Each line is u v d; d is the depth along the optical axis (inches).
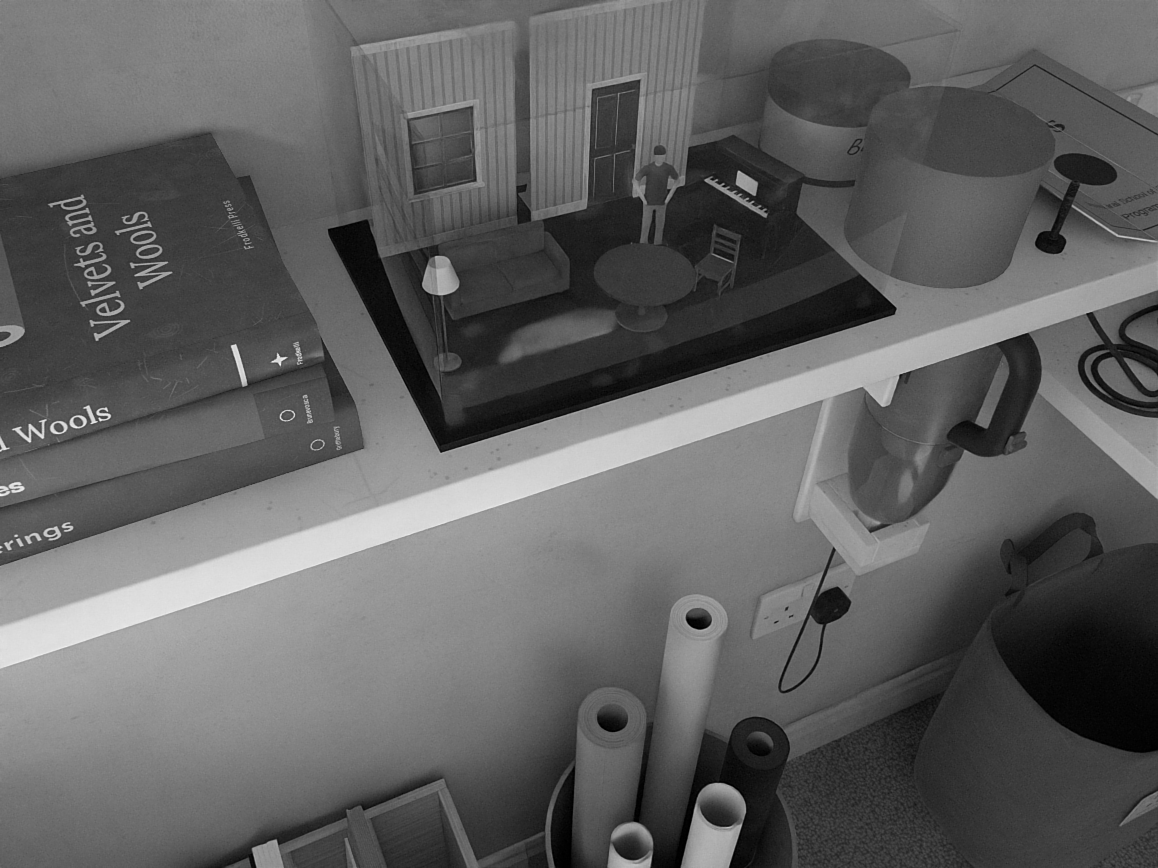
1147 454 36.78
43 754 35.44
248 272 19.14
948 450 37.47
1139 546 55.89
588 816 42.96
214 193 20.93
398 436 20.92
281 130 24.32
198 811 41.77
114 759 37.26
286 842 44.76
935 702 68.16
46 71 21.35
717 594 48.15
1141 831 58.17
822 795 63.49
